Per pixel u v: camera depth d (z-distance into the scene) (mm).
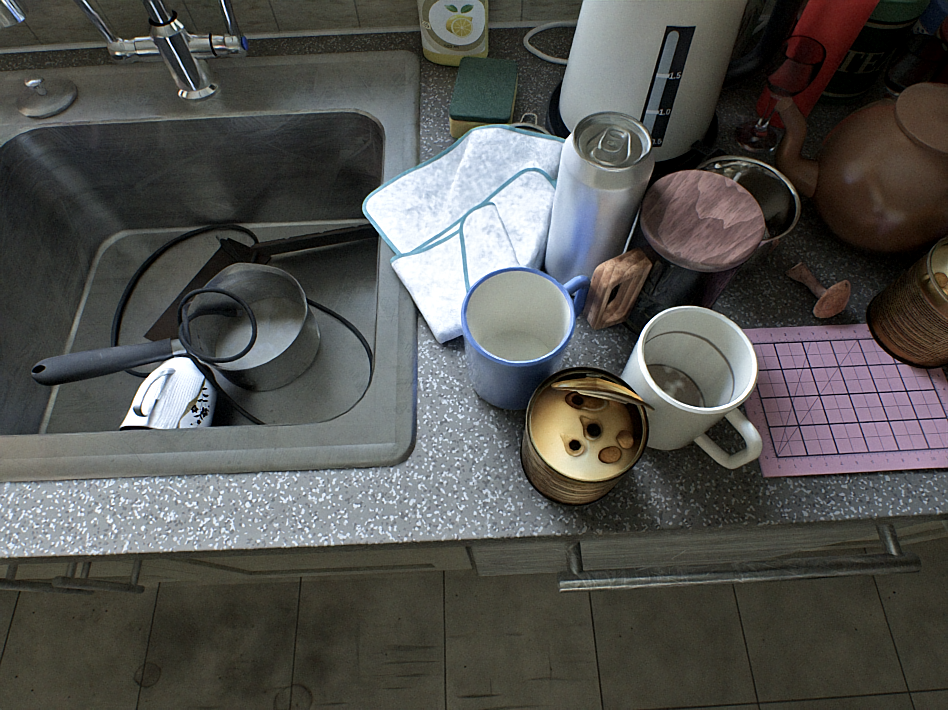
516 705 1137
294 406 640
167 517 420
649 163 374
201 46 574
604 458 366
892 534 598
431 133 595
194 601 1229
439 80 632
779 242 457
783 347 474
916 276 428
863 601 1214
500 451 440
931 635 1182
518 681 1156
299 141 644
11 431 592
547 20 671
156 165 664
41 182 648
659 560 994
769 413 448
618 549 786
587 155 371
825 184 482
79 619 1214
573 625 1201
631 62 453
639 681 1153
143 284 717
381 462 434
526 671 1164
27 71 644
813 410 449
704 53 443
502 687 1151
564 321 409
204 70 602
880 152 441
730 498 422
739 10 430
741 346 381
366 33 671
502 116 560
